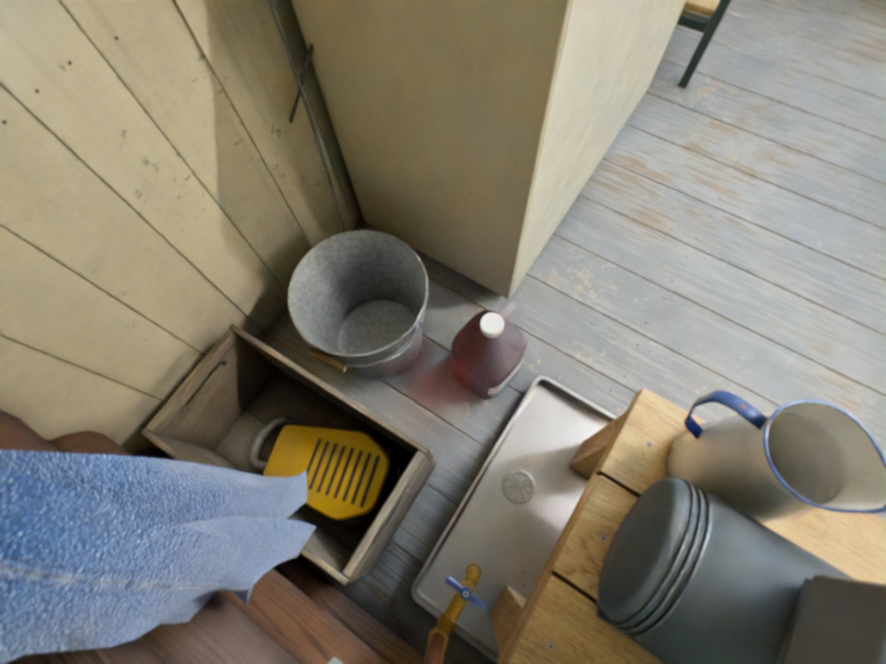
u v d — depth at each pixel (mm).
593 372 1105
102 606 269
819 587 386
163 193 739
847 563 591
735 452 504
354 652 699
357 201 1231
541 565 961
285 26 777
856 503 445
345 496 932
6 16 489
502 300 1184
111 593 273
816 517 611
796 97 1370
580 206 1273
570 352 1126
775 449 604
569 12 503
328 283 1058
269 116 842
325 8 685
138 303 804
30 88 534
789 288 1157
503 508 1003
